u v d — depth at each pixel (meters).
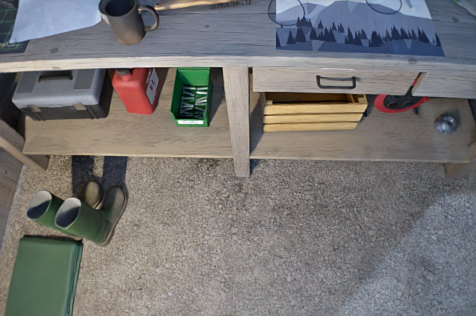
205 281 1.444
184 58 0.834
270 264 1.465
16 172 1.629
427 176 1.604
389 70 0.839
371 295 1.392
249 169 1.554
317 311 1.377
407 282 1.406
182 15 0.889
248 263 1.470
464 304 1.351
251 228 1.533
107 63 0.856
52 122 1.544
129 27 0.799
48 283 1.423
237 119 1.159
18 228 1.563
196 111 1.533
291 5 0.890
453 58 0.805
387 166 1.633
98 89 1.429
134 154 1.462
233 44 0.839
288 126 1.426
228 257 1.483
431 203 1.547
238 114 1.129
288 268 1.455
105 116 1.528
